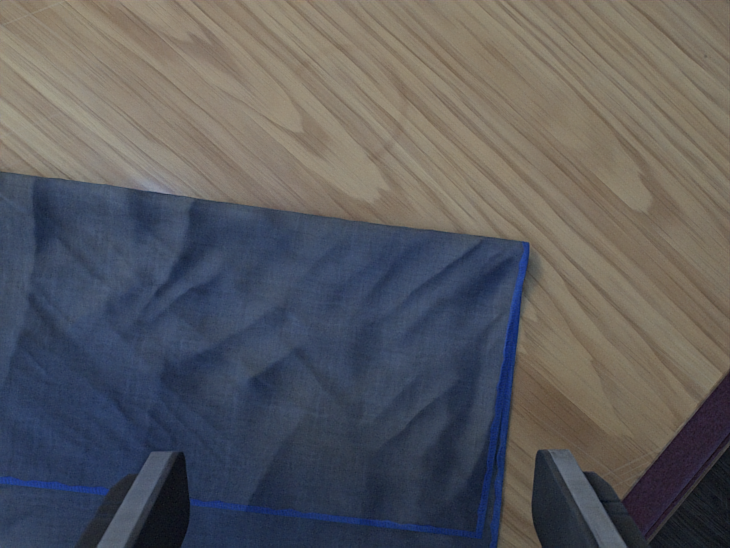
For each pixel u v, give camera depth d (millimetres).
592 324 310
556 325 309
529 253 306
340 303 296
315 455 297
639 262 311
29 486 286
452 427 303
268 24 293
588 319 310
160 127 290
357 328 297
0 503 286
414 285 298
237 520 295
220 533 295
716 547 1109
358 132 298
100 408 288
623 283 311
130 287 287
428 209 302
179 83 290
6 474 285
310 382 296
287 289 293
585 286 309
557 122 306
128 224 282
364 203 299
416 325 300
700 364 316
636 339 312
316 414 297
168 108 290
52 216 278
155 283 288
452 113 302
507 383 306
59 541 289
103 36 287
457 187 303
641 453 314
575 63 306
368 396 299
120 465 289
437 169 302
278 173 295
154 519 125
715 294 315
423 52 300
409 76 299
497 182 304
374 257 293
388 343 299
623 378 312
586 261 309
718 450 612
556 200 307
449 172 302
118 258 286
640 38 309
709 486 1105
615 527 123
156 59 289
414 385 301
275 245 288
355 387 298
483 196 304
